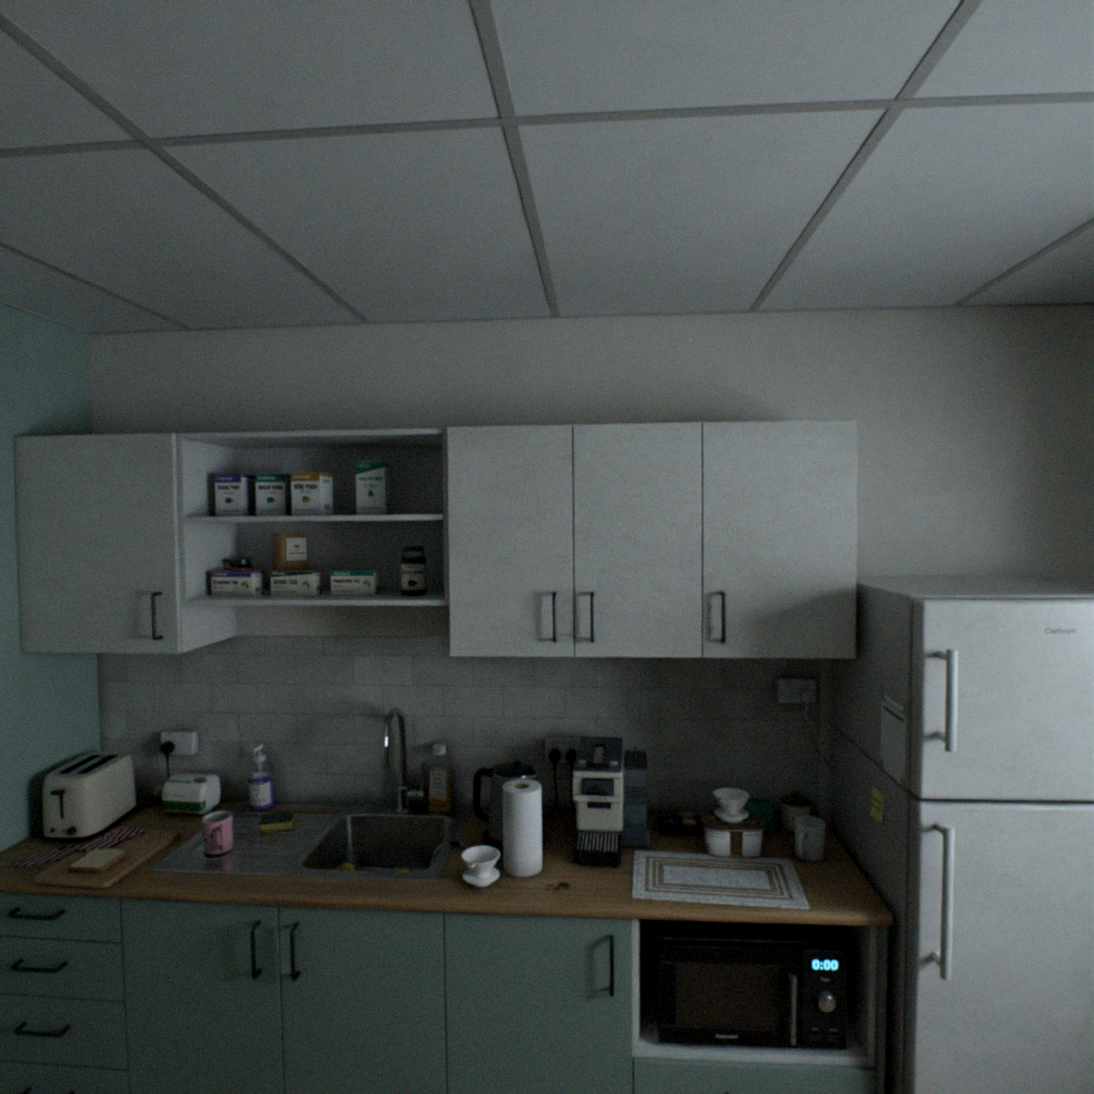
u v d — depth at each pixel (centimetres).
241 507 216.7
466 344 230.5
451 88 105.6
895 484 221.7
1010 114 112.8
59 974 186.9
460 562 199.8
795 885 181.4
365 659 236.1
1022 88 105.8
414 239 163.3
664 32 93.6
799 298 209.6
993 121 114.9
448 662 233.9
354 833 228.2
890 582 196.4
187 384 238.3
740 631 194.5
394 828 227.6
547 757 229.5
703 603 195.0
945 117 113.8
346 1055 181.4
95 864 189.5
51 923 186.6
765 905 172.3
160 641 207.6
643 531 195.5
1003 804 158.9
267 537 237.1
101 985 186.1
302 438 209.0
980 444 219.2
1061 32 93.1
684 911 171.7
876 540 222.7
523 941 176.7
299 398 235.4
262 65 99.5
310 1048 182.1
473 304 213.4
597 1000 175.8
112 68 99.4
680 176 134.0
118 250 167.0
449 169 130.6
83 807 209.3
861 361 221.1
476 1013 178.3
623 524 195.9
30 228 153.4
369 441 218.8
